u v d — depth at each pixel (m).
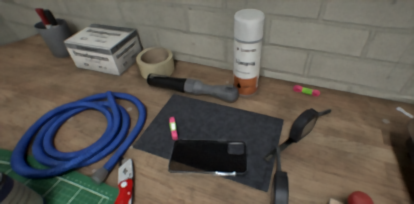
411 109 0.531
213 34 0.618
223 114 0.532
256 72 0.541
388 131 0.485
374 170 0.420
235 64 0.536
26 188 0.358
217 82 0.629
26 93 0.618
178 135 0.490
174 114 0.537
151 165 0.443
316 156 0.447
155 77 0.605
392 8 0.441
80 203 0.390
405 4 0.432
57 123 0.515
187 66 0.691
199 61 0.696
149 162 0.448
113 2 0.669
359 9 0.460
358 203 0.307
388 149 0.453
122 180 0.409
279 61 0.599
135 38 0.696
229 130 0.496
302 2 0.490
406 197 0.387
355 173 0.417
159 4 0.618
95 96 0.579
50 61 0.736
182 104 0.562
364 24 0.474
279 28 0.543
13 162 0.441
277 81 0.623
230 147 0.463
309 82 0.608
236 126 0.504
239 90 0.575
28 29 0.900
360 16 0.467
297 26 0.526
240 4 0.540
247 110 0.545
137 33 0.713
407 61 0.491
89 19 0.748
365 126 0.498
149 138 0.487
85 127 0.521
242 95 0.581
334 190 0.395
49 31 0.689
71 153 0.451
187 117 0.529
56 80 0.659
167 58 0.639
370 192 0.391
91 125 0.525
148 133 0.498
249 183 0.406
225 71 0.666
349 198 0.320
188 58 0.704
